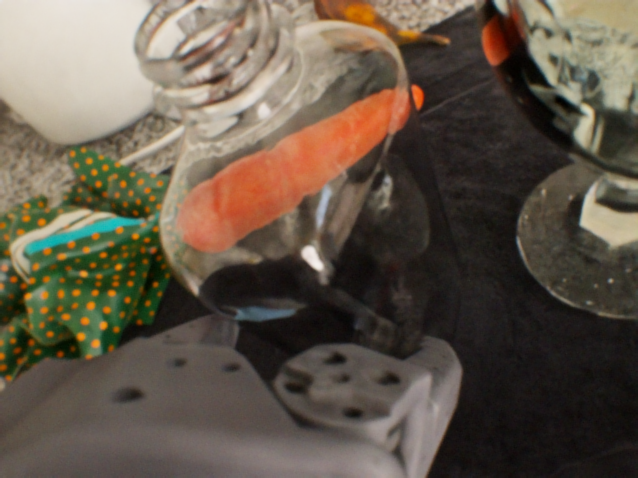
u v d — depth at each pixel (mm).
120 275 271
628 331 185
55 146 427
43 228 268
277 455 55
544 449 177
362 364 78
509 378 193
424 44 305
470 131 259
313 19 371
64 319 240
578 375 184
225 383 67
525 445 180
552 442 177
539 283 206
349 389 69
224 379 68
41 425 59
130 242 262
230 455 55
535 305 203
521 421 184
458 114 268
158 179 287
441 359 123
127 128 397
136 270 274
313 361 77
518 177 235
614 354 183
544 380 188
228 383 67
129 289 263
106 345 247
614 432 171
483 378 197
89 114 362
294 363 76
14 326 271
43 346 269
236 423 58
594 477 167
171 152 358
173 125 374
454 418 193
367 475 55
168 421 57
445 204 243
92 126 370
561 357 189
